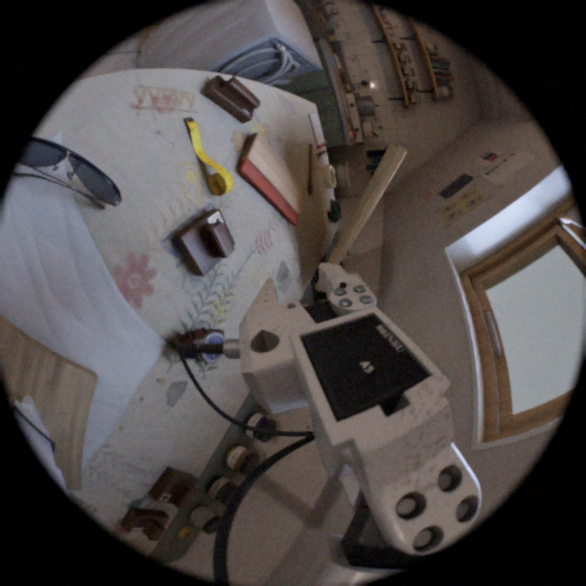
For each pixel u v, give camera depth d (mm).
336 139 1166
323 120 1092
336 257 489
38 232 71
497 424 207
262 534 228
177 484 188
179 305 247
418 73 736
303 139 523
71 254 110
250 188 348
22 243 55
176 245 230
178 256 237
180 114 177
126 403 166
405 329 528
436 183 926
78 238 115
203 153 233
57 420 69
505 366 272
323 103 992
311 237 646
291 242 524
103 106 80
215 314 311
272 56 457
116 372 160
